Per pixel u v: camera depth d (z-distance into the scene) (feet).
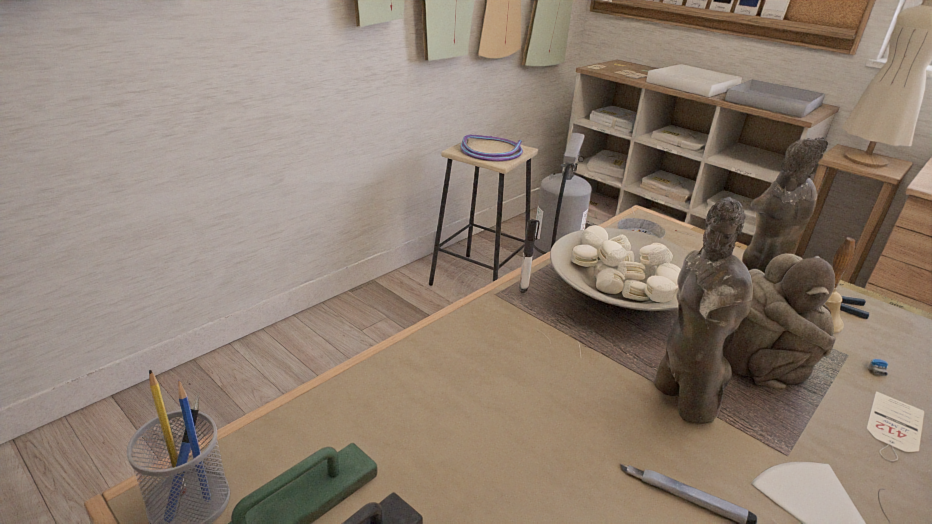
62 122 5.233
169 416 2.032
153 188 6.043
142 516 2.038
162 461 2.242
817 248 9.051
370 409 2.543
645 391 2.750
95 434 6.056
